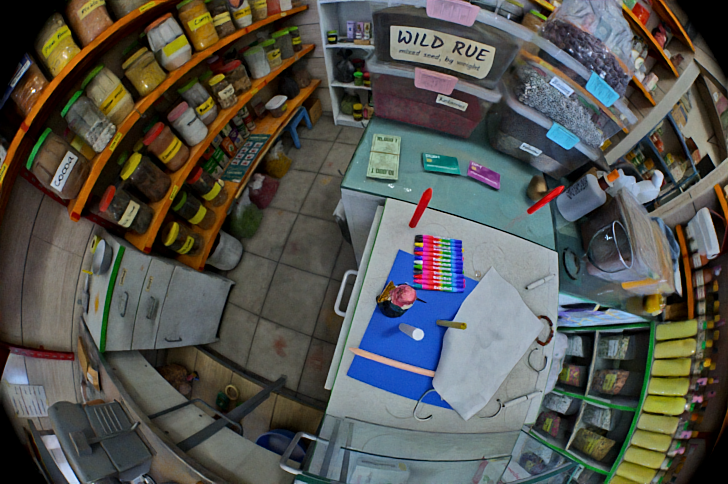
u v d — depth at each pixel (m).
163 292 0.619
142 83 0.254
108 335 0.307
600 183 0.239
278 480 0.300
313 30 0.930
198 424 0.364
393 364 0.265
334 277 1.241
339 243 1.312
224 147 0.981
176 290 0.698
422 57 0.261
